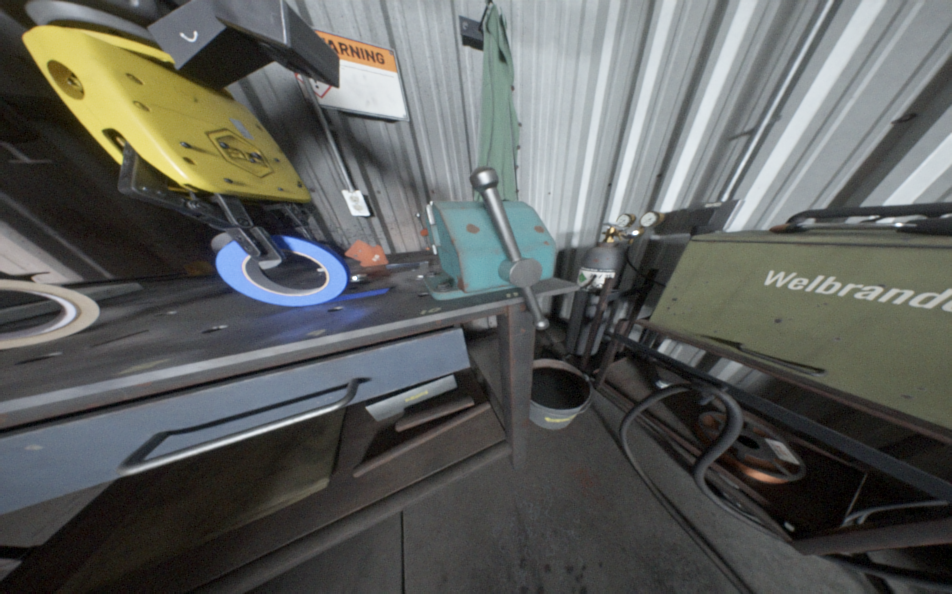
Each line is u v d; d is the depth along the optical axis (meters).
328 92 0.619
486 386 0.789
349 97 0.641
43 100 0.458
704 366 0.850
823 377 0.355
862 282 0.298
